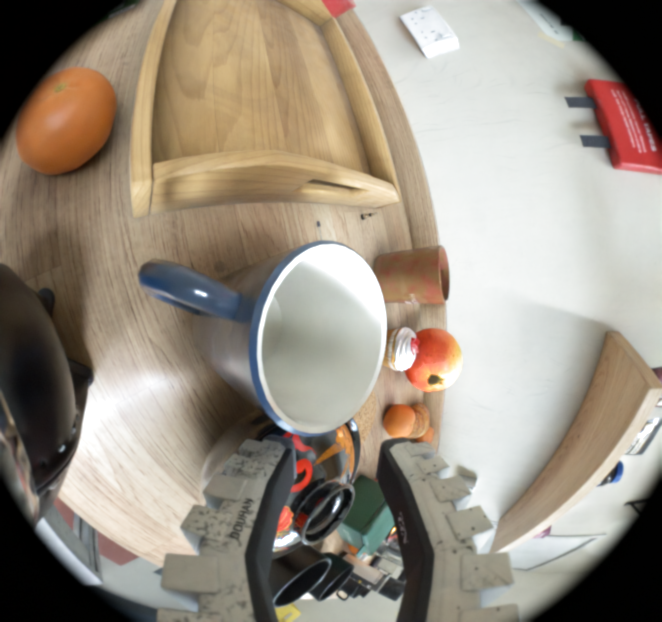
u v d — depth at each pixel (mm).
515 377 361
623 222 111
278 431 96
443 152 314
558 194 200
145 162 56
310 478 90
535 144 189
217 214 127
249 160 85
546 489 239
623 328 151
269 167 94
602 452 105
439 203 367
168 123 79
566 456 222
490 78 170
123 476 65
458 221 356
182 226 109
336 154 212
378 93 311
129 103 55
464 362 444
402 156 355
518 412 367
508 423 391
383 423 322
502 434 408
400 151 352
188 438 108
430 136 314
